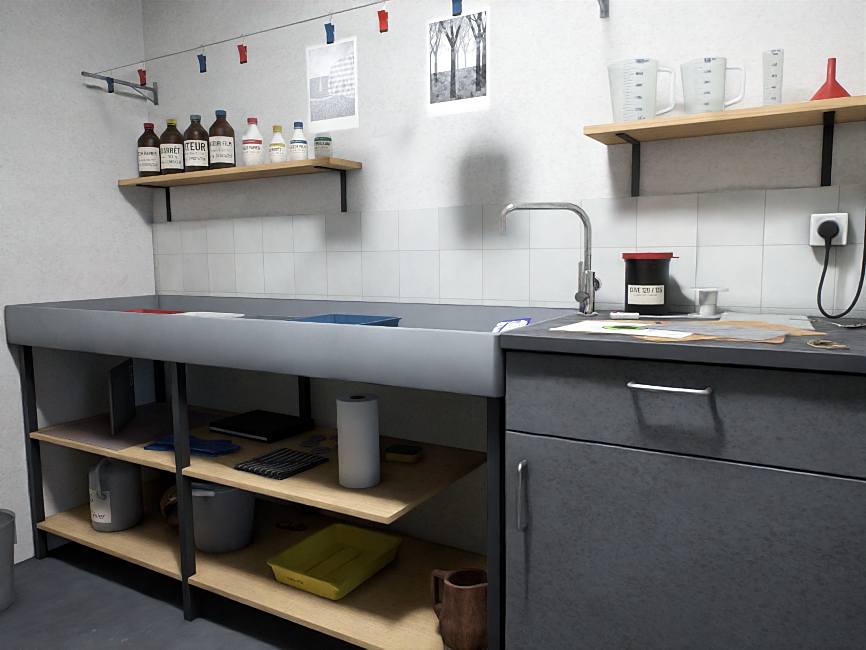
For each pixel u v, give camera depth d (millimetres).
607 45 1733
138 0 2640
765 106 1386
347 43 1795
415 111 2050
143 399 2739
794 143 1537
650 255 1559
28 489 2352
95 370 2551
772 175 1566
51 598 2083
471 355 1329
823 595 1064
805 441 1056
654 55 1676
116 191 2594
